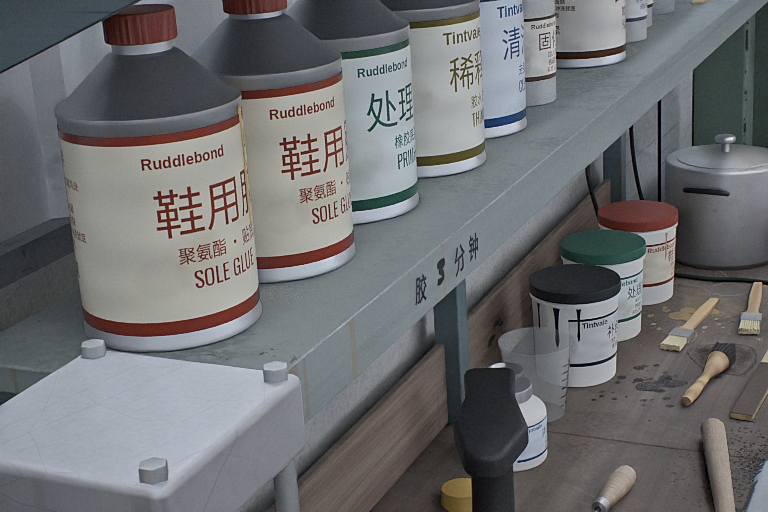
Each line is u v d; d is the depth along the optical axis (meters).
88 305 0.783
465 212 0.993
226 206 0.764
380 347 0.822
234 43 0.843
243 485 0.372
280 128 0.839
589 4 1.457
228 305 0.778
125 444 0.360
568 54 1.477
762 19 2.549
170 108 0.735
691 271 2.021
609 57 1.484
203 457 0.353
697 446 1.488
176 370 0.406
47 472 0.349
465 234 0.940
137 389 0.395
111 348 0.780
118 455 0.354
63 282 0.953
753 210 1.983
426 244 0.927
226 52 0.842
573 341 1.631
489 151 1.158
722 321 1.827
